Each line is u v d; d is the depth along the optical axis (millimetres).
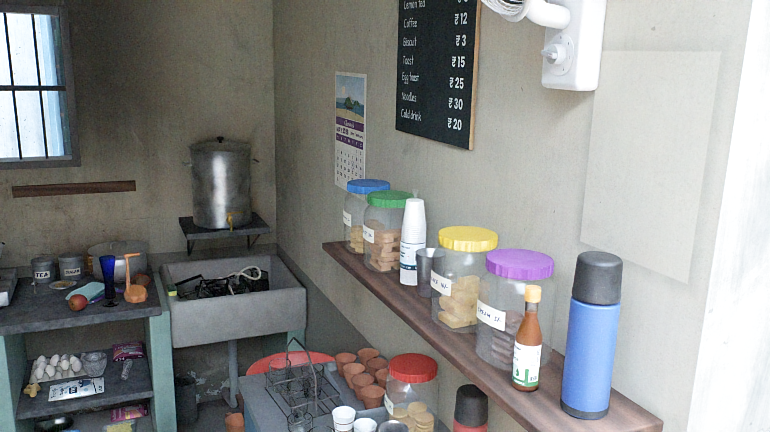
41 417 3122
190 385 3204
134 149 3014
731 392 1022
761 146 918
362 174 2167
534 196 1312
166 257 3189
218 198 2928
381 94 1987
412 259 1598
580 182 1181
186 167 3128
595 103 1130
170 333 2735
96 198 2996
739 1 864
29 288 2809
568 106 1196
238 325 2807
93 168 2961
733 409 1035
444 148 1644
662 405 1040
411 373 1602
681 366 999
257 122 3218
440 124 1621
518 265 1150
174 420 2831
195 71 3044
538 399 1090
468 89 1485
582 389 1021
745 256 960
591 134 1145
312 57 2597
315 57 2562
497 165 1427
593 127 1139
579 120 1171
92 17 2820
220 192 2923
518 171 1356
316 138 2628
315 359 2482
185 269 3196
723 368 1000
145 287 2824
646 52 1017
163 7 2925
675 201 986
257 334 2853
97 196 2996
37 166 2863
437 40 1603
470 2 1450
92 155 2947
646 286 1053
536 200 1307
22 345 2924
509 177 1388
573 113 1185
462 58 1500
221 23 3042
